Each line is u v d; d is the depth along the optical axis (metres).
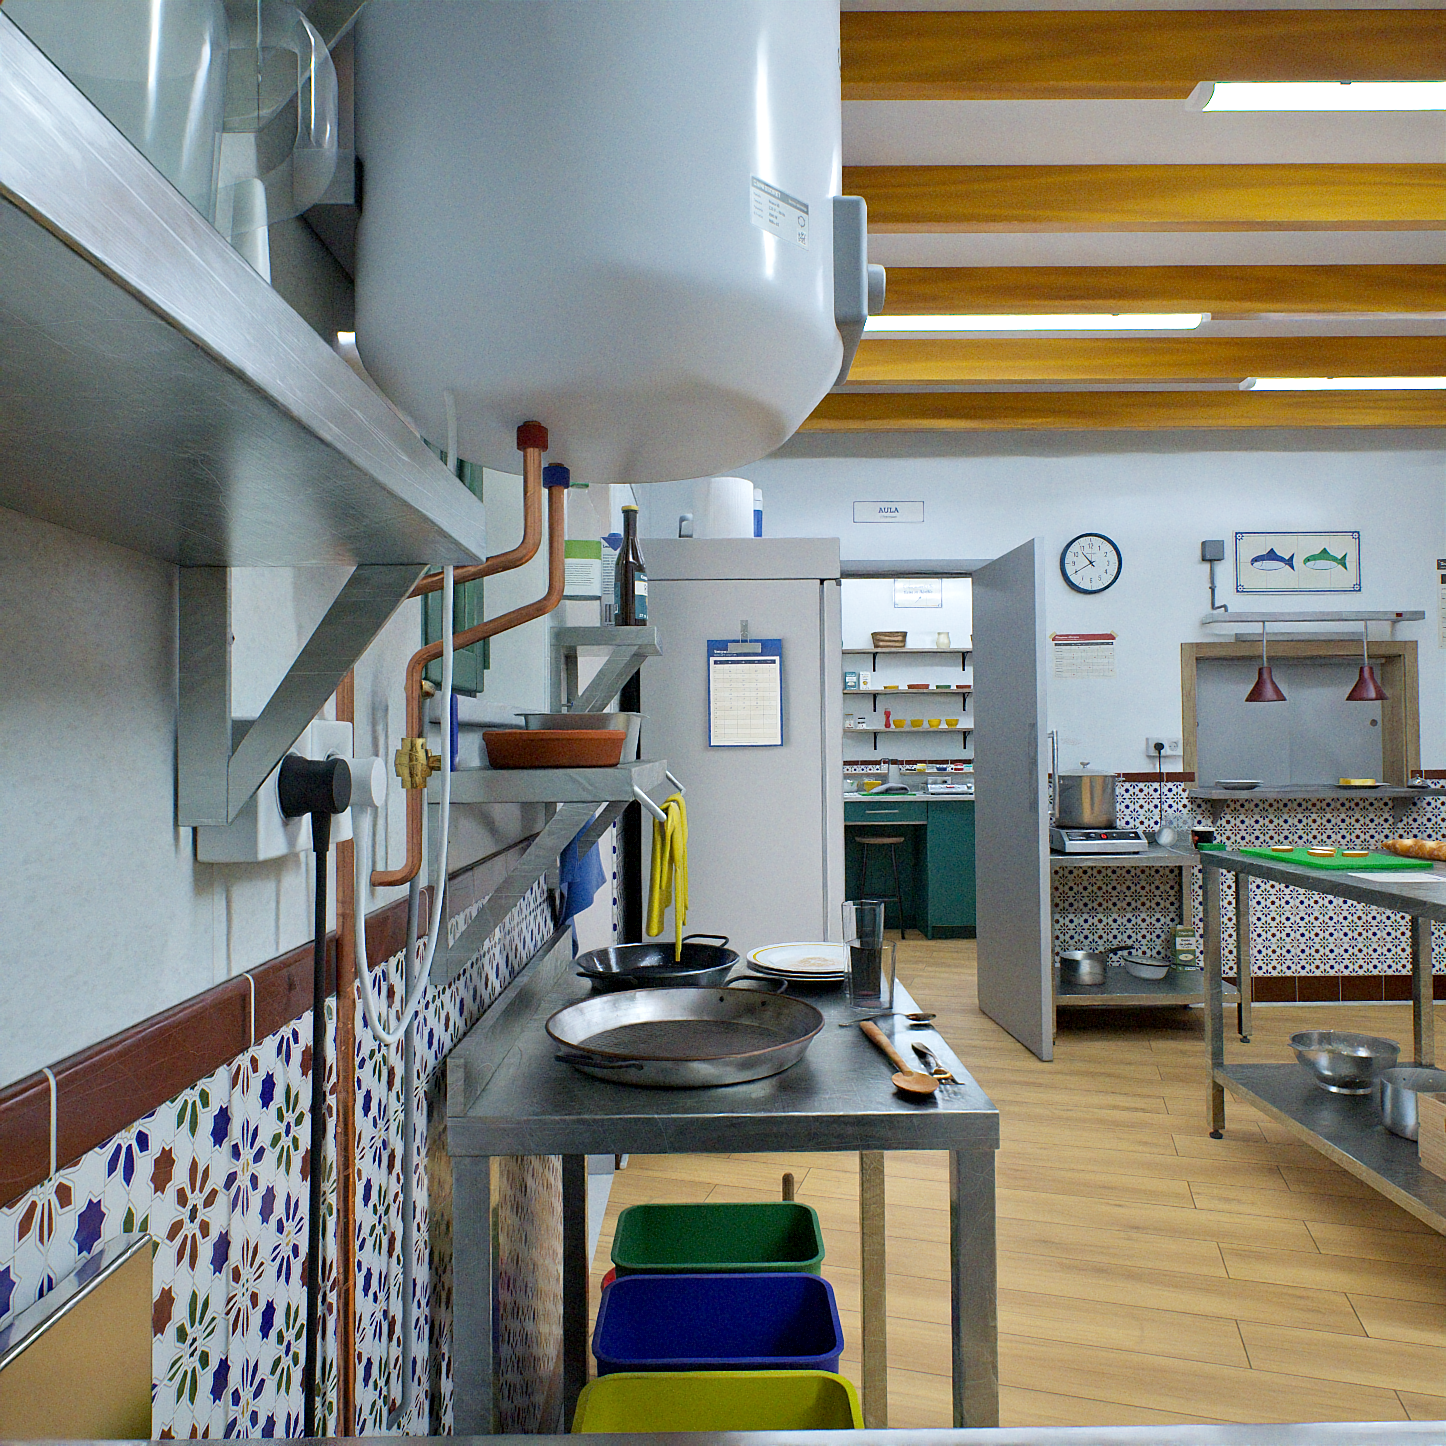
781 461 4.968
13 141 0.199
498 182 0.691
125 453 0.368
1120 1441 0.510
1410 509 4.986
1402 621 4.974
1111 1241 2.618
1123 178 2.771
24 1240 0.459
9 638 0.456
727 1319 1.572
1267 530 4.970
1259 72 2.200
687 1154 3.202
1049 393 4.483
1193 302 3.342
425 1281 1.077
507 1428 1.477
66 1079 0.477
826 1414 1.320
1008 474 4.975
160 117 0.585
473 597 1.791
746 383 0.771
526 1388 1.621
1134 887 4.929
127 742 0.546
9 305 0.246
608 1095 1.143
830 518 4.964
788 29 0.753
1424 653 4.972
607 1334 1.493
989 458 4.976
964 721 9.557
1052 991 4.319
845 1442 0.511
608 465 0.942
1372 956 4.931
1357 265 3.349
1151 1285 2.405
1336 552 4.970
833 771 3.260
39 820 0.475
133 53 0.558
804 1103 1.111
